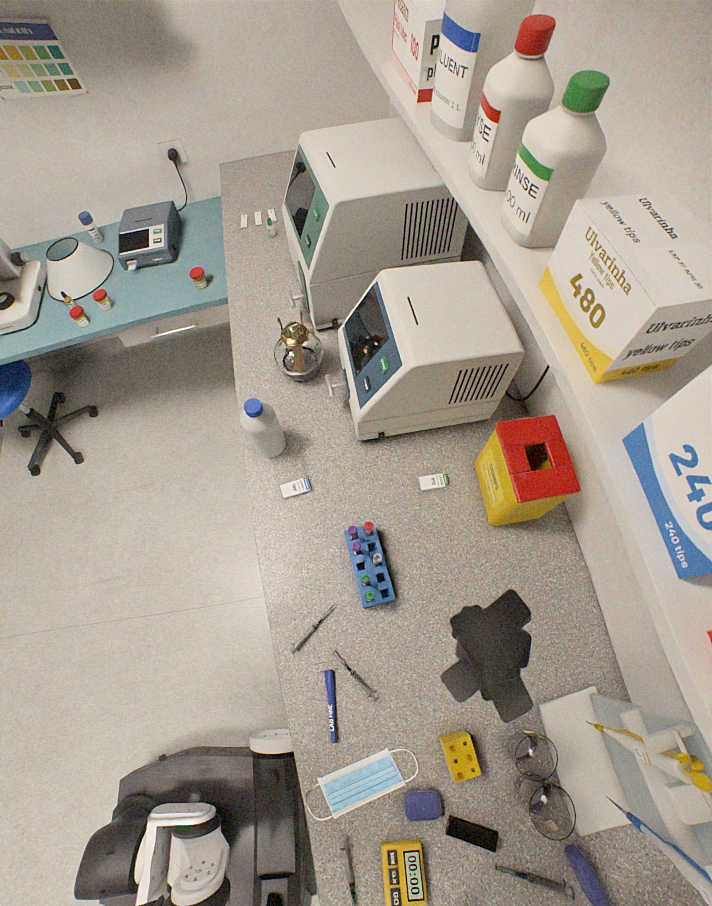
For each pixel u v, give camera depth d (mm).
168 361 2127
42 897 1272
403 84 622
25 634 1597
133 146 1262
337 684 738
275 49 1111
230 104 1218
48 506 1828
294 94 1232
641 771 530
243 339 1046
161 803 1221
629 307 301
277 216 1242
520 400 917
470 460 904
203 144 1316
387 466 904
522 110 395
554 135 337
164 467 1893
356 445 924
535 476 694
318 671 748
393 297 740
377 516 862
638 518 322
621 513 332
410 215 782
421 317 720
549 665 734
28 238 1450
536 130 349
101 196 1386
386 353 742
